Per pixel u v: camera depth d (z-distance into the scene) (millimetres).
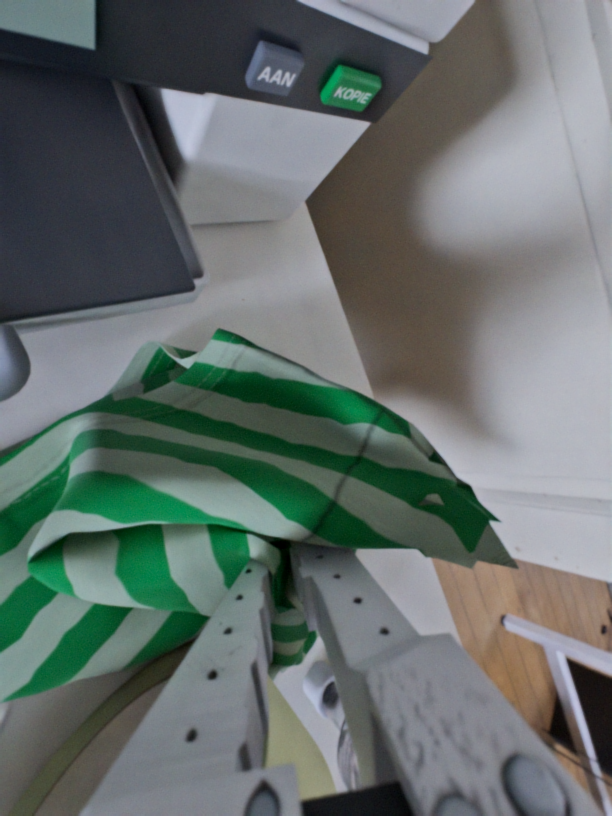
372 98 133
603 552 441
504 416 472
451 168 399
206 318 180
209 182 146
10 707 124
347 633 69
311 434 116
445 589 1410
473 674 50
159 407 129
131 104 135
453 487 92
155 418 124
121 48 84
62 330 144
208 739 54
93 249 104
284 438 117
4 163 94
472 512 85
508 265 395
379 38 108
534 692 1723
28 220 96
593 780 1533
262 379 129
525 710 1659
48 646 110
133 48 85
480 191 387
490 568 1613
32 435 135
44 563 80
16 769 123
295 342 211
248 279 197
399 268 502
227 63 97
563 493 460
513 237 381
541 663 1792
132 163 113
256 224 203
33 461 122
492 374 461
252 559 100
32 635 111
